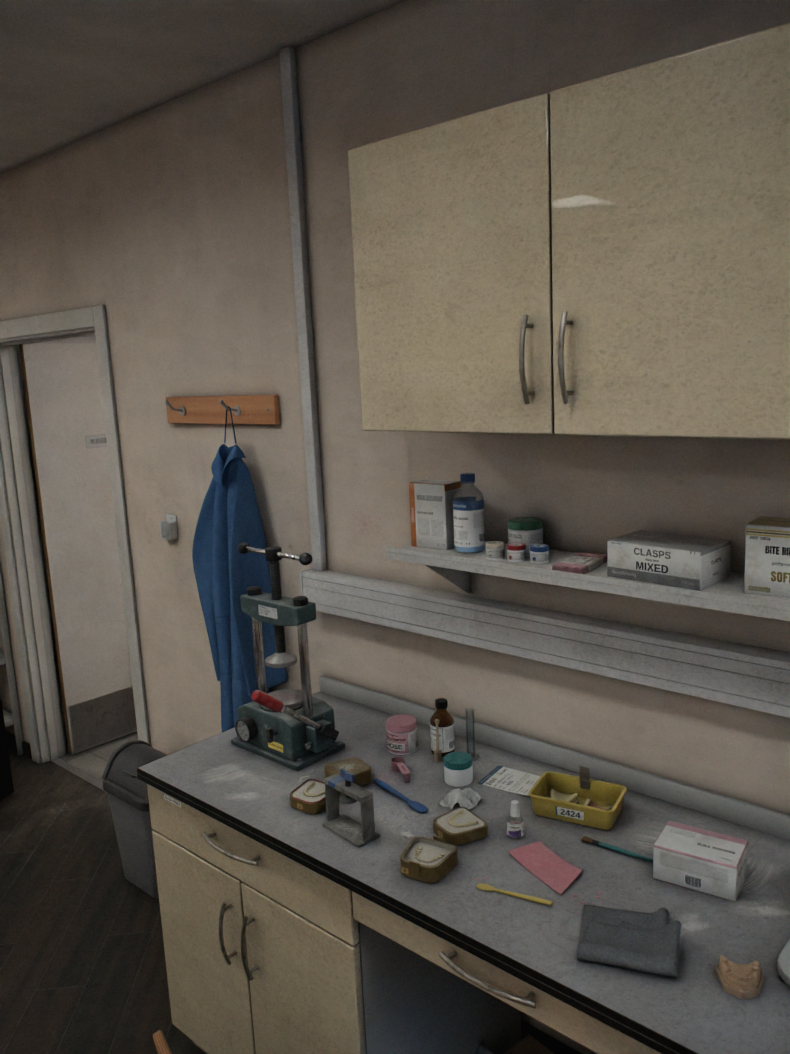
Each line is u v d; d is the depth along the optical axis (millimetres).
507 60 1882
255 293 2570
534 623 2007
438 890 1613
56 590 4122
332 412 2432
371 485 2375
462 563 1916
